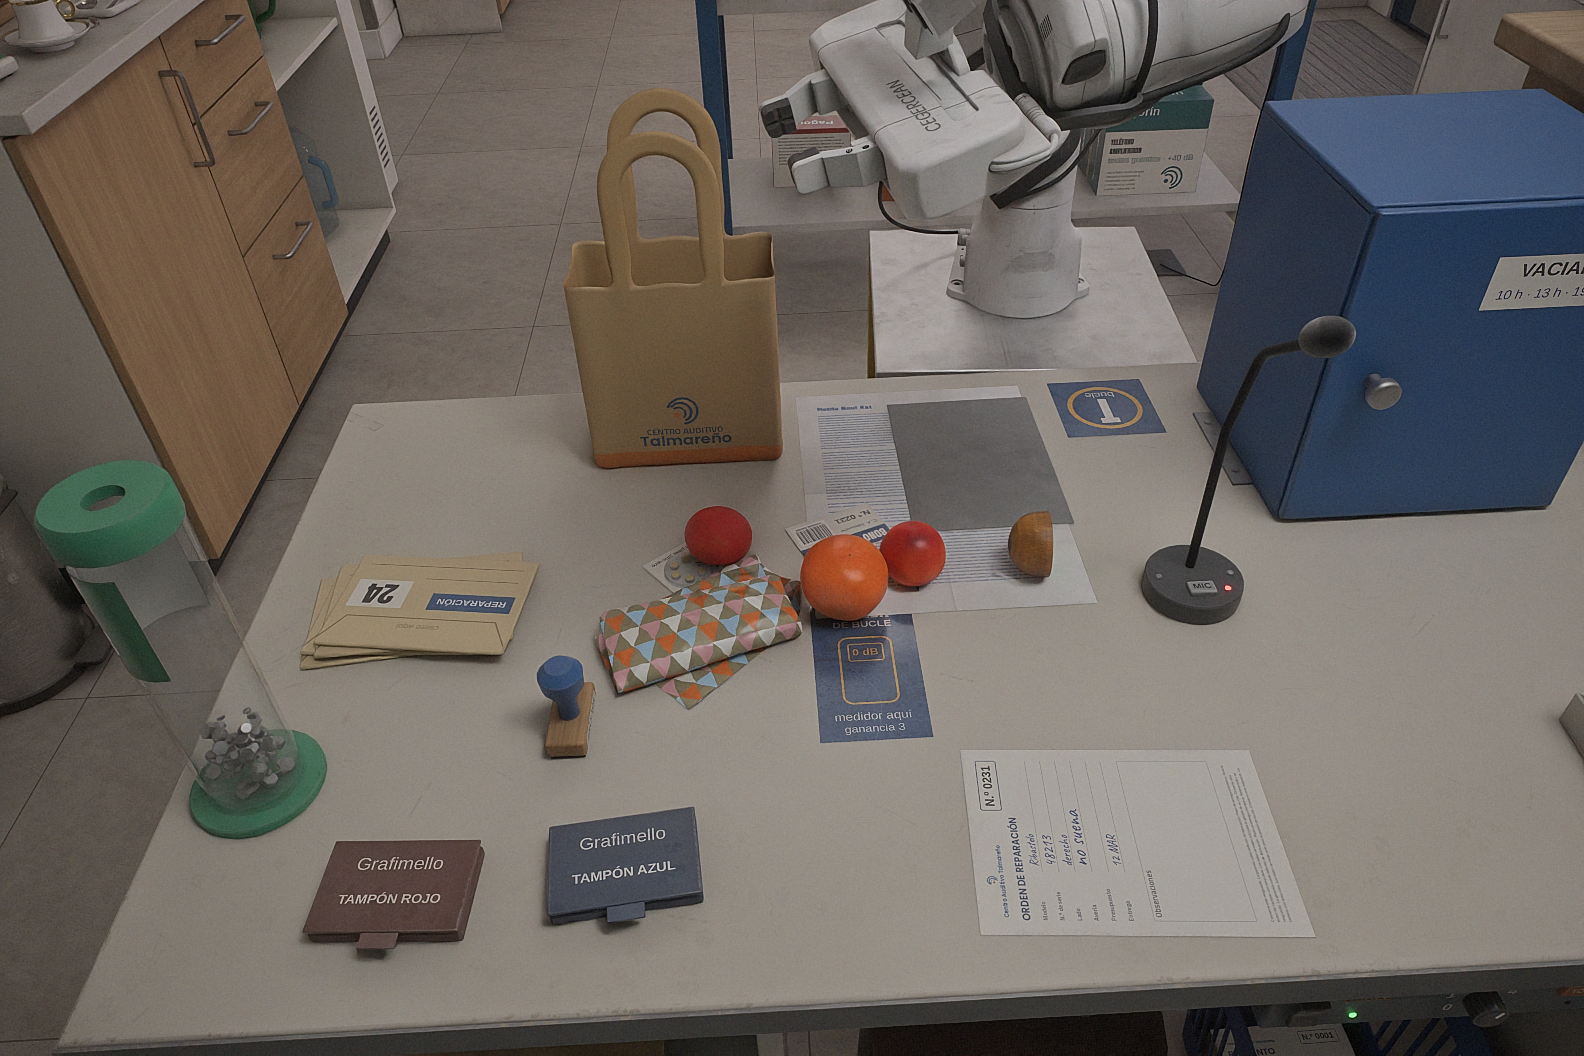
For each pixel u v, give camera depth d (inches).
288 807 31.23
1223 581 36.39
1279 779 31.32
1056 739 32.63
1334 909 28.23
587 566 39.08
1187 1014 54.00
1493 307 34.23
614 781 31.96
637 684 34.26
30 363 69.03
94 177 67.31
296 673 35.58
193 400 77.49
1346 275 34.02
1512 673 34.04
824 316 111.09
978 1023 46.09
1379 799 30.71
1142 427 44.41
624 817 30.21
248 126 85.08
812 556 35.78
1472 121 36.89
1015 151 22.72
